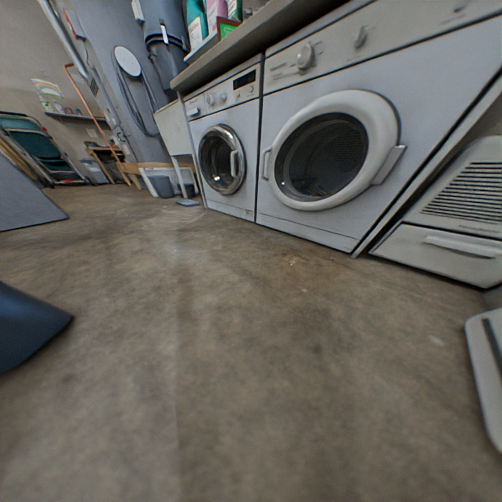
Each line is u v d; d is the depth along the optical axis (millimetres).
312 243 766
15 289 289
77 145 2670
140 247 724
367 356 317
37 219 958
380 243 588
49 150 2183
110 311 411
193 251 693
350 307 425
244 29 448
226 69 615
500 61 265
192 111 792
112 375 287
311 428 231
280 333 359
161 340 344
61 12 1122
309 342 342
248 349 328
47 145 2126
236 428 230
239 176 812
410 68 326
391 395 264
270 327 373
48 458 206
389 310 417
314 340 345
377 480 193
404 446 216
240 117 655
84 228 933
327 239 697
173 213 1217
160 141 1620
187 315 401
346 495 184
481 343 295
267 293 470
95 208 1344
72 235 842
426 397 262
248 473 197
